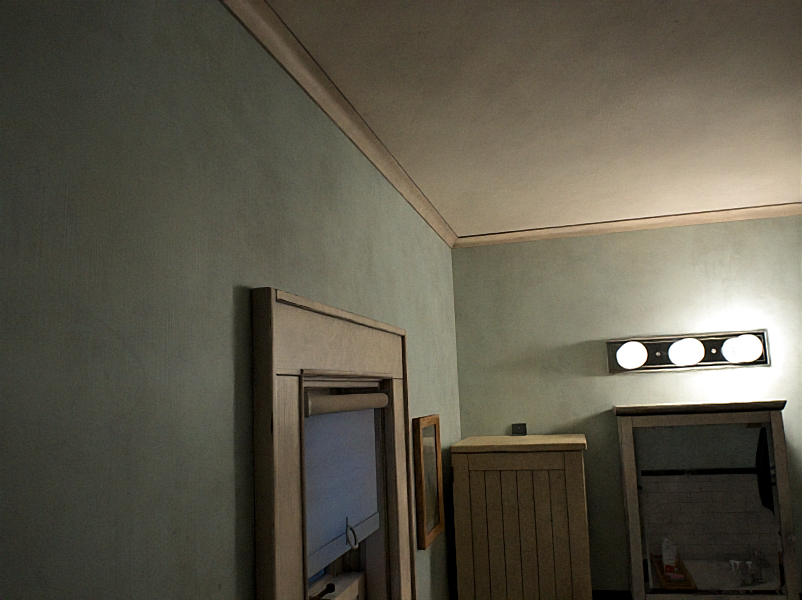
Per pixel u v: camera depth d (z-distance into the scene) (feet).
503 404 6.913
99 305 1.759
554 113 4.009
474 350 7.085
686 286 6.543
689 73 3.518
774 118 4.165
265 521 2.465
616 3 2.837
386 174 4.754
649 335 6.582
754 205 6.321
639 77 3.555
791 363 6.159
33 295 1.534
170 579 1.953
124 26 1.944
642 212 6.454
